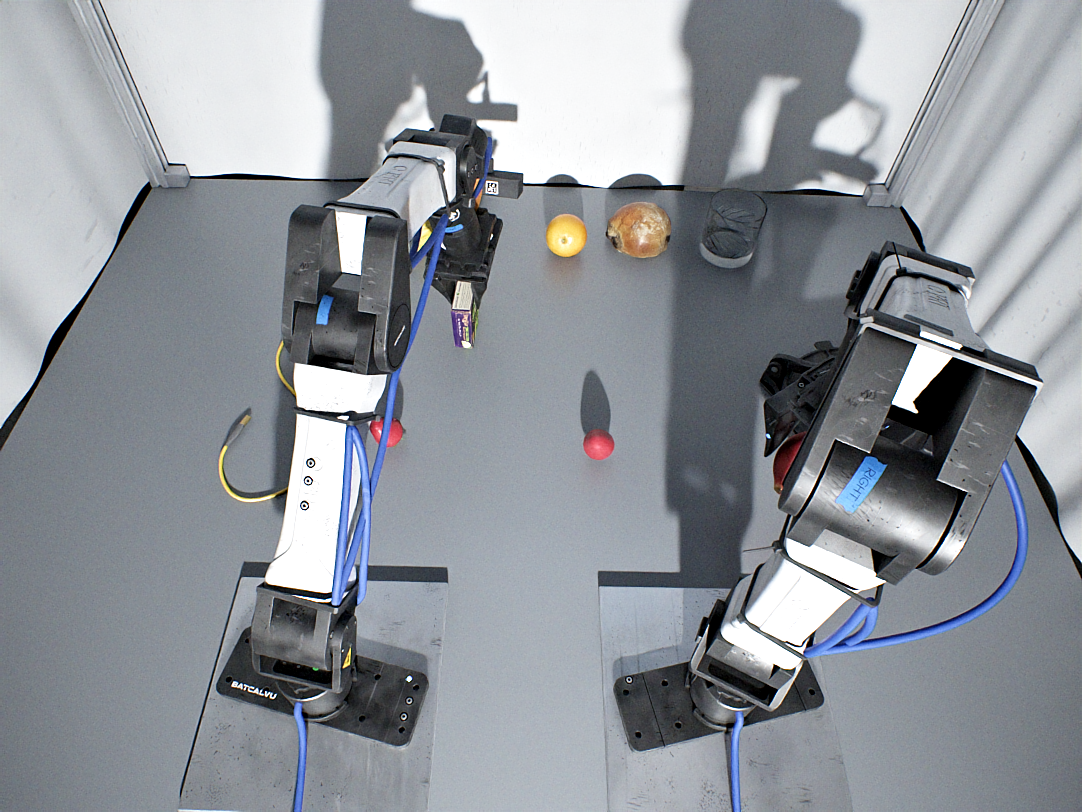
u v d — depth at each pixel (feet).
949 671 2.359
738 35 3.356
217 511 2.676
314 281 1.820
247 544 2.594
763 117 3.669
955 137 3.494
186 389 3.038
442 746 2.185
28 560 2.530
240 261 3.557
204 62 3.508
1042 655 2.397
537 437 2.924
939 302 1.459
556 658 2.363
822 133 3.767
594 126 3.731
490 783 2.124
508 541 2.628
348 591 1.998
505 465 2.835
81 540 2.586
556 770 2.150
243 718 2.190
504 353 3.208
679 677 2.269
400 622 2.394
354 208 1.869
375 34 3.384
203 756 2.118
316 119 3.715
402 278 1.864
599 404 3.038
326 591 1.893
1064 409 2.734
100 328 3.251
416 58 3.450
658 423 2.982
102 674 2.290
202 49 3.455
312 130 3.768
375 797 2.064
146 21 3.318
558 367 3.164
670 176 3.996
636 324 3.341
